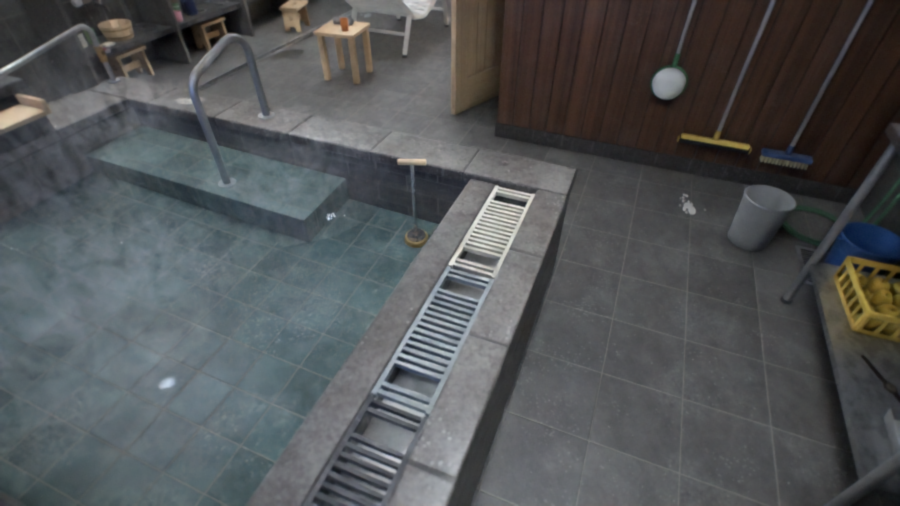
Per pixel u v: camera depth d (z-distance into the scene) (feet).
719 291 7.153
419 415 4.126
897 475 4.312
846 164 8.471
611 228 8.284
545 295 7.070
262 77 13.303
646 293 7.113
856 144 8.218
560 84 9.505
